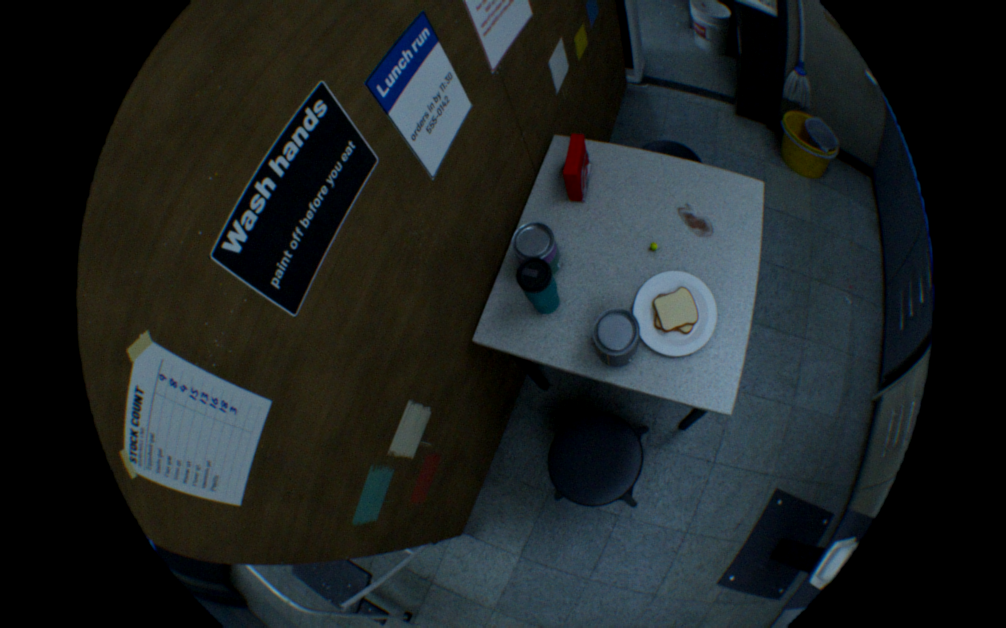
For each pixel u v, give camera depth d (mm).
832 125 1640
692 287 1077
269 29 414
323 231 659
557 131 1478
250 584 1755
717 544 1385
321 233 656
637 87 2339
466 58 868
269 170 521
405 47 685
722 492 1474
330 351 744
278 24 424
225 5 310
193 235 429
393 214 816
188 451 455
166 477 400
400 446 1046
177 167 371
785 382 1556
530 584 1529
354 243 737
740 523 1390
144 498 331
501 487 1730
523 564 1574
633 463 1230
